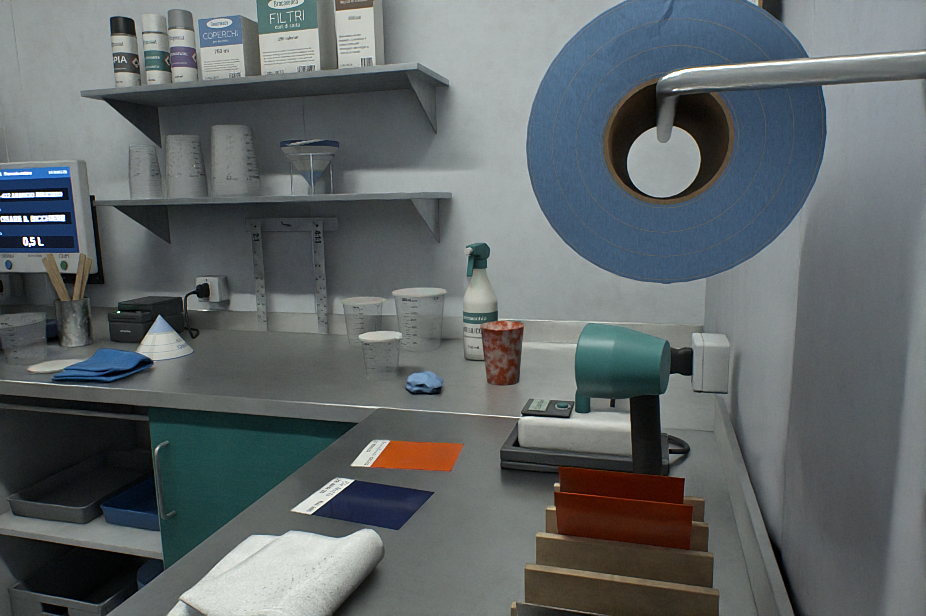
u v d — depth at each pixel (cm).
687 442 101.4
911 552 31.3
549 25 162.8
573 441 91.4
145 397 137.1
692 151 158.3
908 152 33.0
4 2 207.3
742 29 31.9
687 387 130.4
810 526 51.0
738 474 75.3
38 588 180.8
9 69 211.0
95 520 167.7
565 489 58.4
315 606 57.7
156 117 195.8
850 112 43.1
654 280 35.1
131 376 148.4
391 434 107.7
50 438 185.8
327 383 139.0
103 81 201.8
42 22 204.5
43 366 157.0
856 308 40.8
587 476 56.8
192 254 203.0
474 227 176.5
